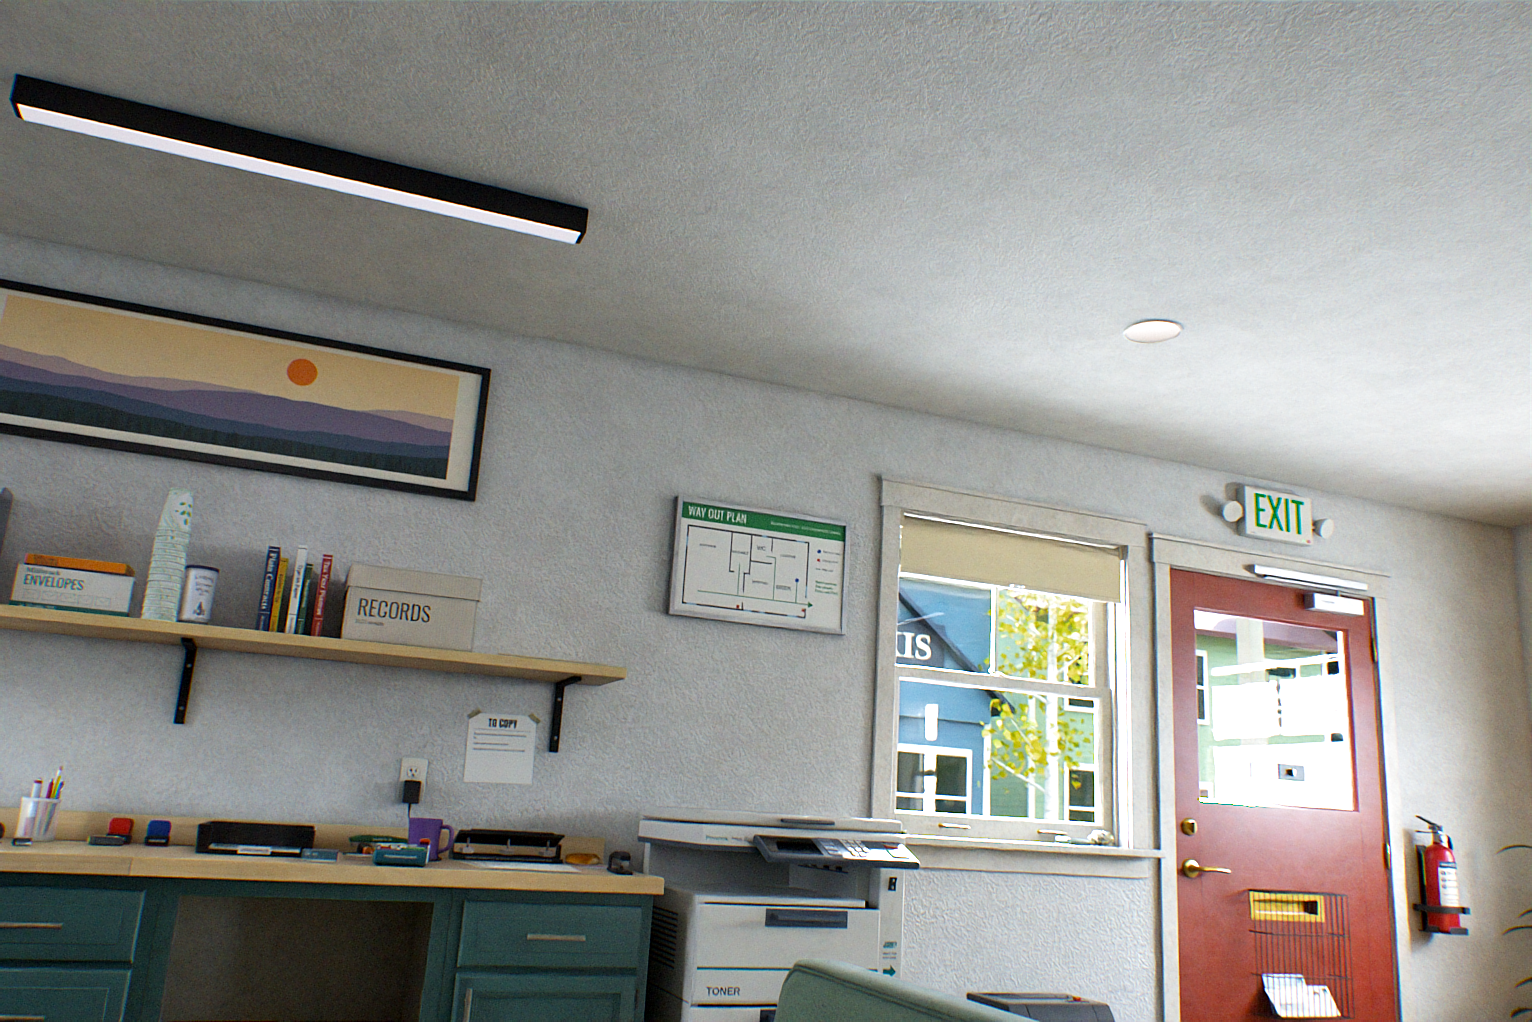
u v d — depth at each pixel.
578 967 2.809
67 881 2.483
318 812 3.211
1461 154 2.456
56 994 2.419
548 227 2.858
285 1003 3.083
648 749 3.578
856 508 4.008
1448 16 2.056
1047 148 2.525
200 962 3.032
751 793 3.669
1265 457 4.438
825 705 3.819
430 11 2.204
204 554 3.238
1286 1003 4.165
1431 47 2.138
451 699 3.398
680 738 3.622
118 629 2.900
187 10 2.243
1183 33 2.140
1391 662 4.758
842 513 3.984
